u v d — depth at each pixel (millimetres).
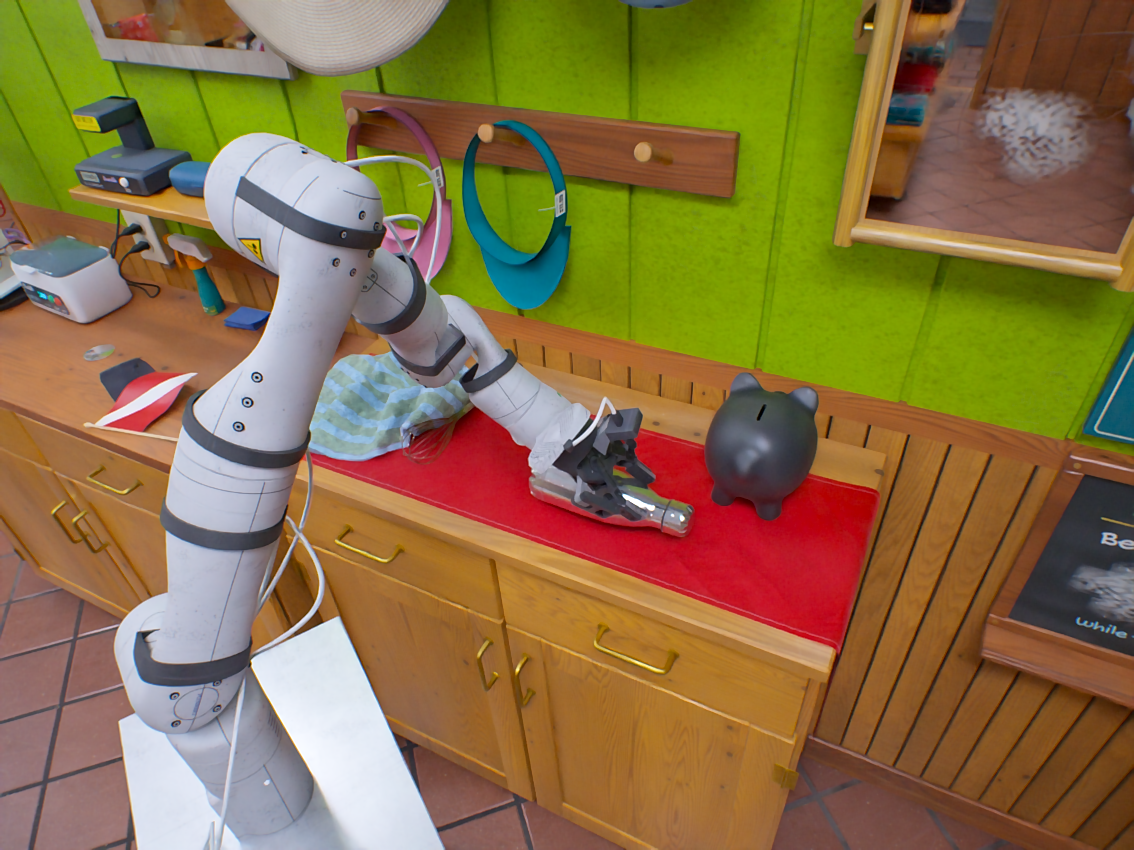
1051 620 1142
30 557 2029
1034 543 1068
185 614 607
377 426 1206
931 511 1135
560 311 1231
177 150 1365
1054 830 1451
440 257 1223
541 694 1224
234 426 552
